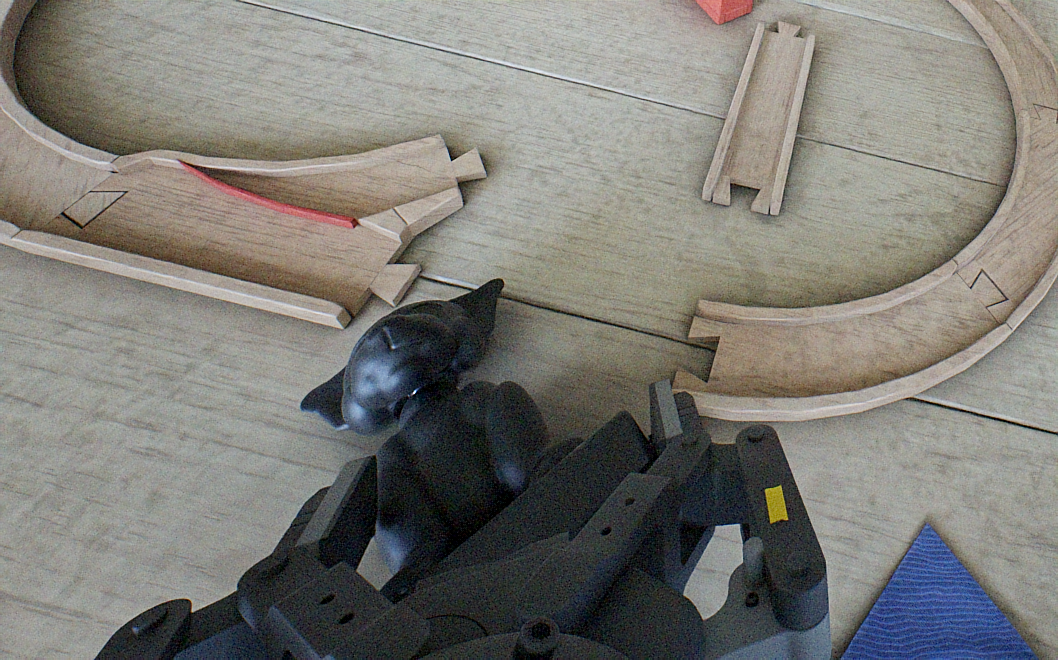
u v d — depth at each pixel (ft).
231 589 0.661
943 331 0.995
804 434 0.867
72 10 1.190
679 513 0.508
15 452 0.711
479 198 1.047
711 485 0.551
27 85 1.057
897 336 0.976
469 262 0.964
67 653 0.610
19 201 0.897
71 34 1.149
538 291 0.949
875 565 0.772
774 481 0.512
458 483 0.629
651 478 0.502
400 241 0.947
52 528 0.671
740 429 0.857
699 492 0.550
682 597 0.415
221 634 0.423
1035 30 1.710
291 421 0.777
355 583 0.417
